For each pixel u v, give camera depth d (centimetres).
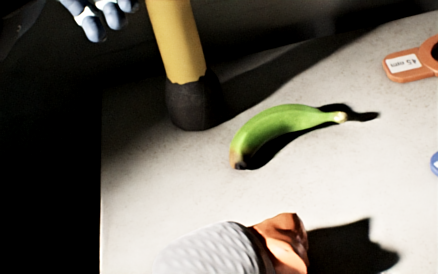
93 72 73.8
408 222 52.4
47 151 79.3
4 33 33.8
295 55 70.3
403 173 56.0
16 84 73.6
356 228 52.9
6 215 84.3
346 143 59.8
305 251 48.3
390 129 60.0
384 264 50.0
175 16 57.8
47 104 75.6
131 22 70.9
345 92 64.7
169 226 56.6
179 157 62.4
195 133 64.4
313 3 71.9
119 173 62.3
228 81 69.2
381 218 53.1
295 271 47.6
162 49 60.3
